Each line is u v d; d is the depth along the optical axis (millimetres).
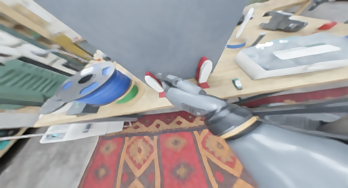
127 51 138
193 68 218
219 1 95
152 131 883
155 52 149
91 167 820
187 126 828
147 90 295
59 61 390
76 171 837
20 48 298
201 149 696
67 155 965
